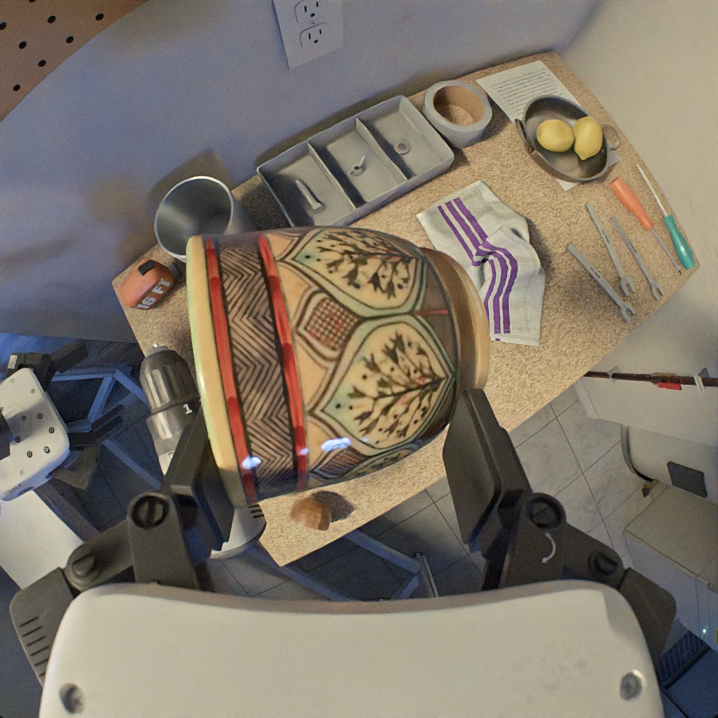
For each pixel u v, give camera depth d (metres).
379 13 0.294
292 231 0.103
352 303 0.089
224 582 1.373
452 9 0.323
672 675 1.354
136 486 1.378
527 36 0.433
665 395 0.836
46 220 0.293
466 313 0.112
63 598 0.052
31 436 0.242
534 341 0.473
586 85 0.536
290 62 0.311
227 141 0.388
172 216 0.404
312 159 0.484
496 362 0.484
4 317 0.356
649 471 1.241
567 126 0.434
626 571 0.066
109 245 0.417
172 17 0.187
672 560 0.993
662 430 0.910
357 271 0.094
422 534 1.376
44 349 1.385
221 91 0.305
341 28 0.293
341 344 0.087
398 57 0.389
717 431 0.656
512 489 0.078
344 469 0.100
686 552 0.962
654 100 0.416
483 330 0.113
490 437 0.092
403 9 0.300
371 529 1.376
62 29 0.122
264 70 0.309
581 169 0.485
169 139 0.325
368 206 0.457
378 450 0.100
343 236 0.103
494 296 0.474
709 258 0.501
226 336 0.078
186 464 0.079
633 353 0.910
